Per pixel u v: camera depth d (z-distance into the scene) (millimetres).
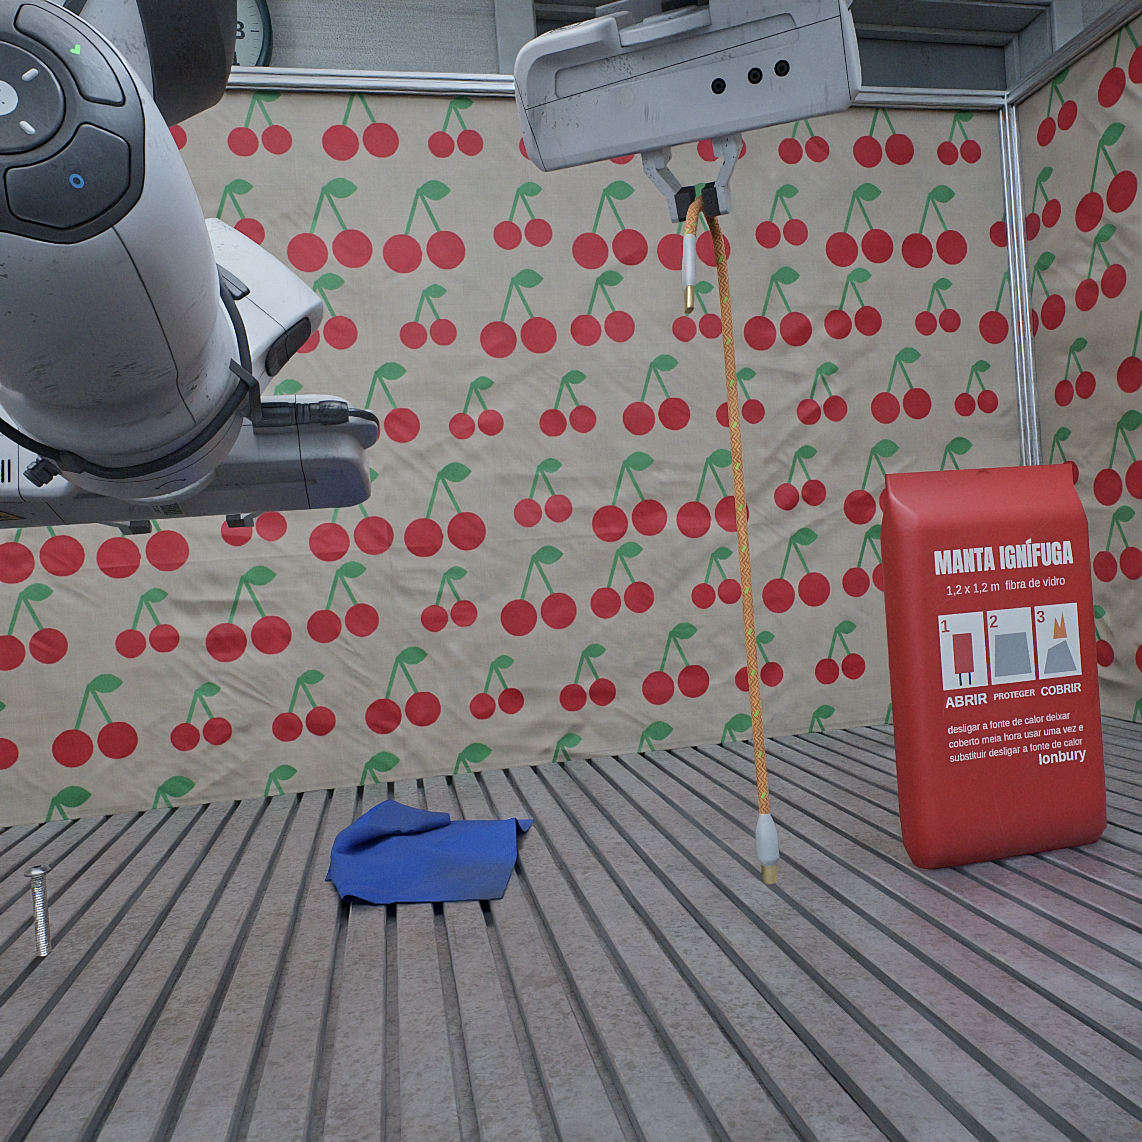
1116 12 1106
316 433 440
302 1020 545
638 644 1209
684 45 518
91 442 333
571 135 563
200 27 327
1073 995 509
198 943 674
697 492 1226
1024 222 1303
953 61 1834
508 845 828
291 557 1123
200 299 300
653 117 542
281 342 394
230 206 1112
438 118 1161
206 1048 522
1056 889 665
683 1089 449
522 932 651
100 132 242
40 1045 538
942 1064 452
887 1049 485
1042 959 554
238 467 433
